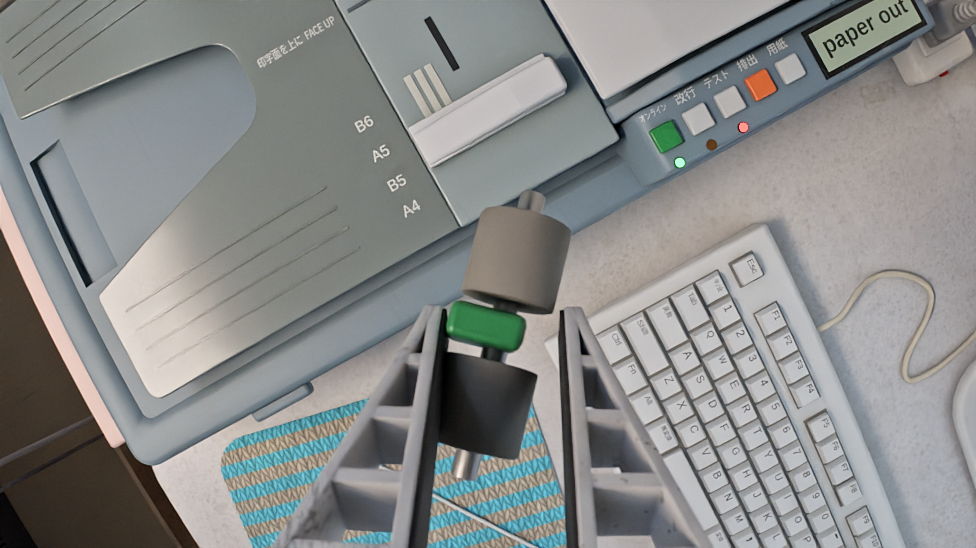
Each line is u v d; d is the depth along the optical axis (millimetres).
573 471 122
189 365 362
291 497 480
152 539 998
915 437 465
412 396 151
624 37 327
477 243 159
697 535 109
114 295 360
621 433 133
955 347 460
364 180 357
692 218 460
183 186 383
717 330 444
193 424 389
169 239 358
